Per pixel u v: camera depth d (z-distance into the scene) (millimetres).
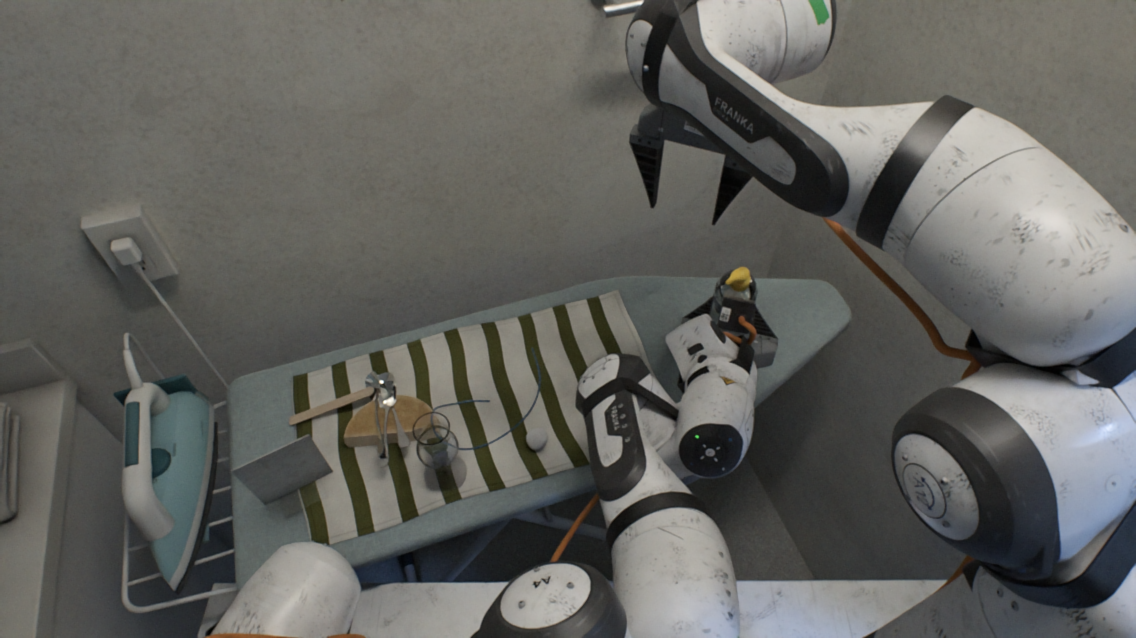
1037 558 420
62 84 824
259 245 1085
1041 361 425
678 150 1233
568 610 494
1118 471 410
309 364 1163
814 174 487
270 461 919
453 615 1018
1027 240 408
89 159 899
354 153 1022
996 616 498
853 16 1125
